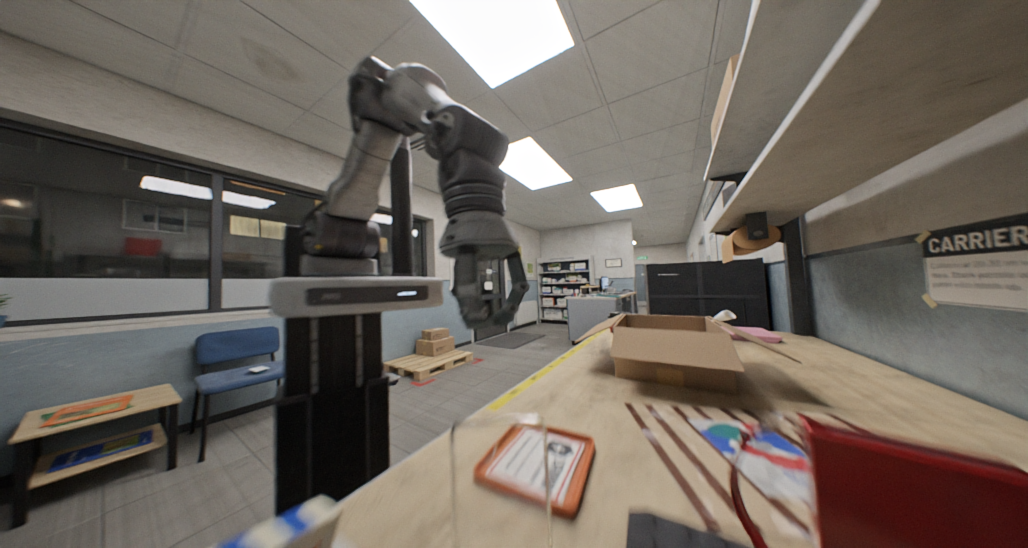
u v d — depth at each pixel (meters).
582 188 3.578
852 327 0.807
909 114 0.363
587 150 2.555
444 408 1.907
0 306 1.261
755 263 1.479
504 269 4.952
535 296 5.978
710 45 1.442
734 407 0.467
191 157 1.782
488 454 0.338
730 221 1.003
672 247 9.036
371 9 1.216
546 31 1.332
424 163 2.738
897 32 0.240
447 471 0.322
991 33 0.243
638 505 0.267
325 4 1.190
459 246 0.219
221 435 1.616
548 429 0.397
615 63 1.547
